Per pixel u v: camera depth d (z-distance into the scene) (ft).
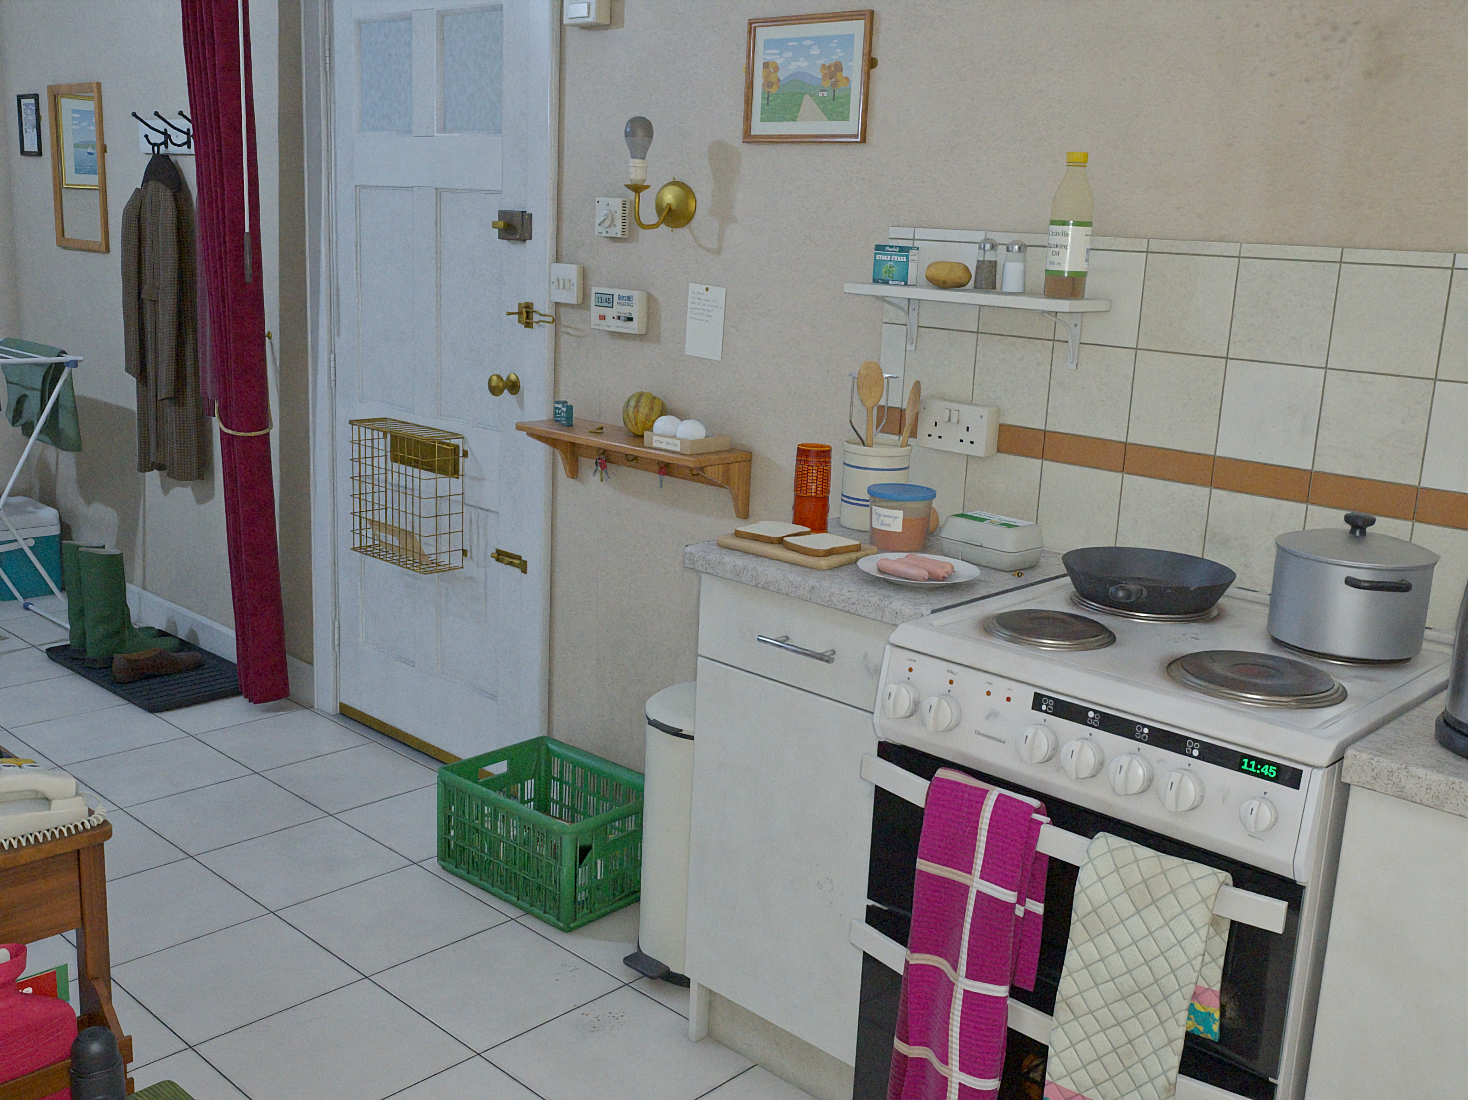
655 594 10.517
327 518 13.388
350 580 13.384
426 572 12.517
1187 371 7.452
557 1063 8.367
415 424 12.300
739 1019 8.497
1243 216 7.178
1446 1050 5.147
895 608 6.920
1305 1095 5.538
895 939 6.603
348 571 13.387
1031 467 8.165
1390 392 6.779
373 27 12.103
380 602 13.159
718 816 8.144
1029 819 5.784
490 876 10.337
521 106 10.844
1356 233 6.819
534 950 9.622
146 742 12.923
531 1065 8.336
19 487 18.263
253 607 13.476
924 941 6.127
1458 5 6.400
